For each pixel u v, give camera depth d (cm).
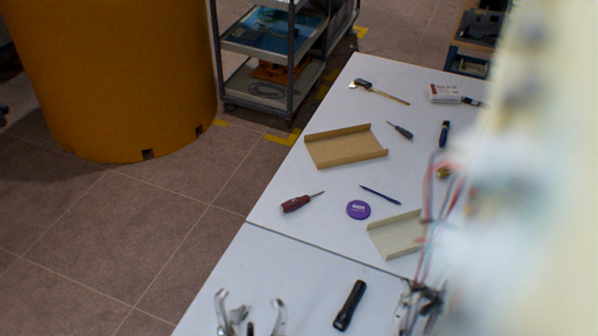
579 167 8.9
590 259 7.1
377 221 129.8
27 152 257.8
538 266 9.7
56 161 253.2
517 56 19.5
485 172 16.1
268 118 283.5
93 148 246.3
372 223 129.6
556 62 14.2
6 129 271.3
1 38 312.2
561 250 8.5
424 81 184.8
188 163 254.0
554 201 9.8
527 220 11.8
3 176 244.5
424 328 16.8
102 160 251.5
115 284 200.5
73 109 230.1
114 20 200.7
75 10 194.2
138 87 225.1
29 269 204.8
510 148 15.9
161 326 187.4
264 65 289.7
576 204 8.4
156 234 219.6
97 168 250.0
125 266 206.9
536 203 11.1
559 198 9.5
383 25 369.4
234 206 232.6
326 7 272.6
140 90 226.6
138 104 230.9
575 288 7.3
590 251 7.2
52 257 209.5
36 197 234.6
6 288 197.9
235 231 221.5
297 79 283.6
